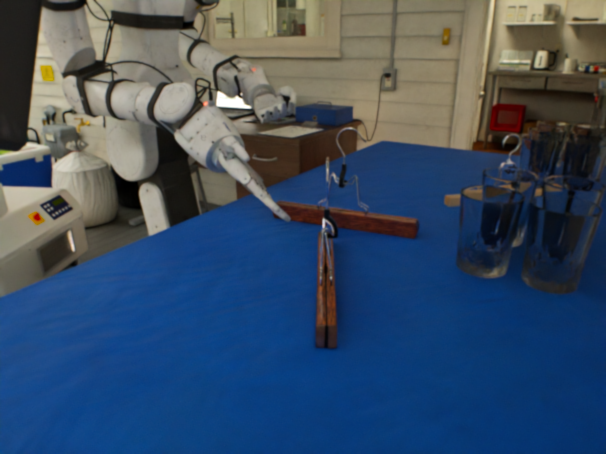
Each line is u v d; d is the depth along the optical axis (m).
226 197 3.516
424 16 2.358
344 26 2.598
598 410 0.453
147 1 1.018
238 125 2.580
